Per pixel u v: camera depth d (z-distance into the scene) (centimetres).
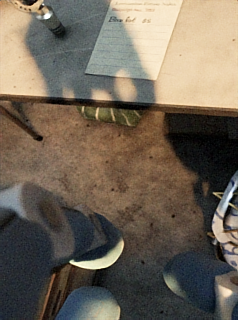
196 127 92.6
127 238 97.5
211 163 96.0
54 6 33.4
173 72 27.6
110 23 30.6
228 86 25.9
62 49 31.7
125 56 29.2
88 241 6.3
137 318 91.0
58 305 65.5
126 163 103.7
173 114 95.6
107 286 95.6
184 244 92.4
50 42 32.3
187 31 28.2
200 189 95.0
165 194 97.6
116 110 96.1
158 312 89.8
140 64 28.5
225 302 7.5
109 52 29.8
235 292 7.3
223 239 65.7
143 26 29.5
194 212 93.8
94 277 90.2
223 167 94.7
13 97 32.2
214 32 27.5
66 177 108.5
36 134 109.8
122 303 93.2
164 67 28.0
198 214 93.4
